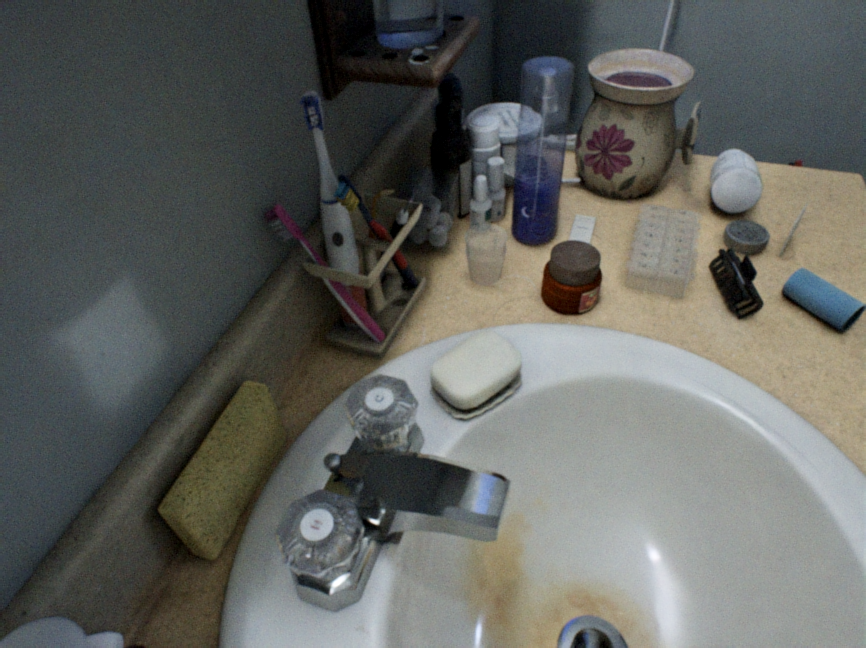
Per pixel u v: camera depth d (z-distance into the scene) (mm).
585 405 529
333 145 566
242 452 422
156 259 371
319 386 526
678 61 653
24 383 298
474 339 499
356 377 531
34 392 305
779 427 458
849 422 469
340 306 545
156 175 356
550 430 538
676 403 503
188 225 393
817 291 539
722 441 488
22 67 264
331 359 549
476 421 484
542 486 553
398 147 670
